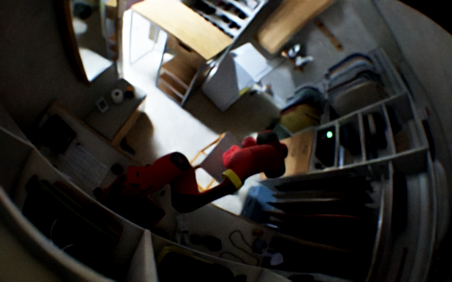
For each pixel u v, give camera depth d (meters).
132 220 0.789
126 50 1.919
